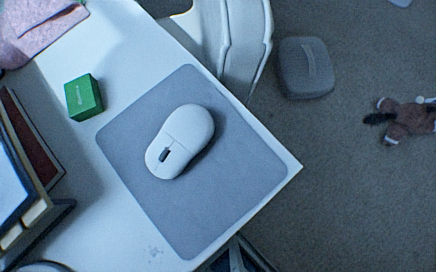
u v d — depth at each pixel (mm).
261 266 552
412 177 1047
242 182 292
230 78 374
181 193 289
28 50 338
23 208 198
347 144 1094
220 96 320
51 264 263
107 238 280
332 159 1078
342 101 1148
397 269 941
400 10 1304
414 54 1220
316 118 1128
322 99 1152
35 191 206
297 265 966
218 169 296
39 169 282
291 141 1102
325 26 1262
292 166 299
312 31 1253
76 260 272
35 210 205
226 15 266
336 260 966
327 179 1056
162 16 1292
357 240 984
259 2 272
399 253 960
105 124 317
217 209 284
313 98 1154
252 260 615
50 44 353
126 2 371
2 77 341
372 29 1261
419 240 969
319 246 984
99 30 357
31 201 201
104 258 273
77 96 300
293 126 1120
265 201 289
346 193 1038
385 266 948
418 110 916
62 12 357
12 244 201
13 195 191
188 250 272
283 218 1018
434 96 1153
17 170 201
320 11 1290
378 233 988
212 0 330
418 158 1069
